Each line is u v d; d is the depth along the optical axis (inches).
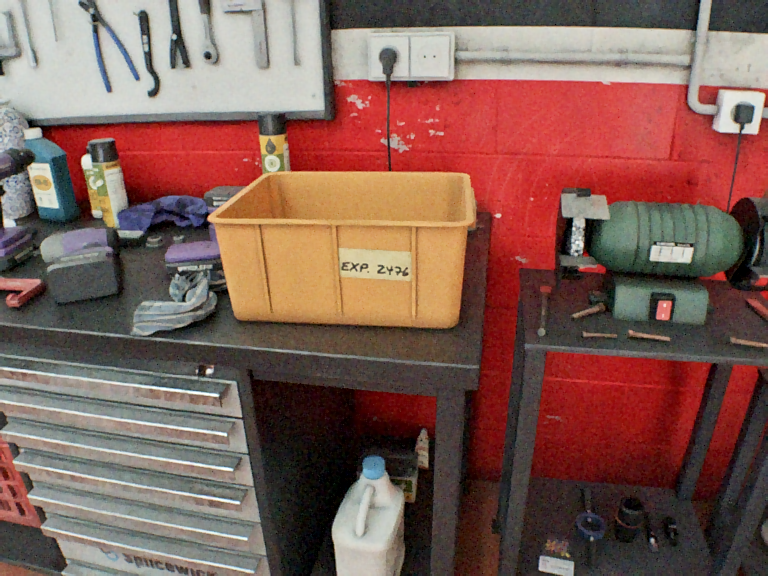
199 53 51.56
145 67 53.12
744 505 39.99
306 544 48.06
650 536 49.37
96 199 54.51
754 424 48.42
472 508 63.88
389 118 48.49
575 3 44.52
